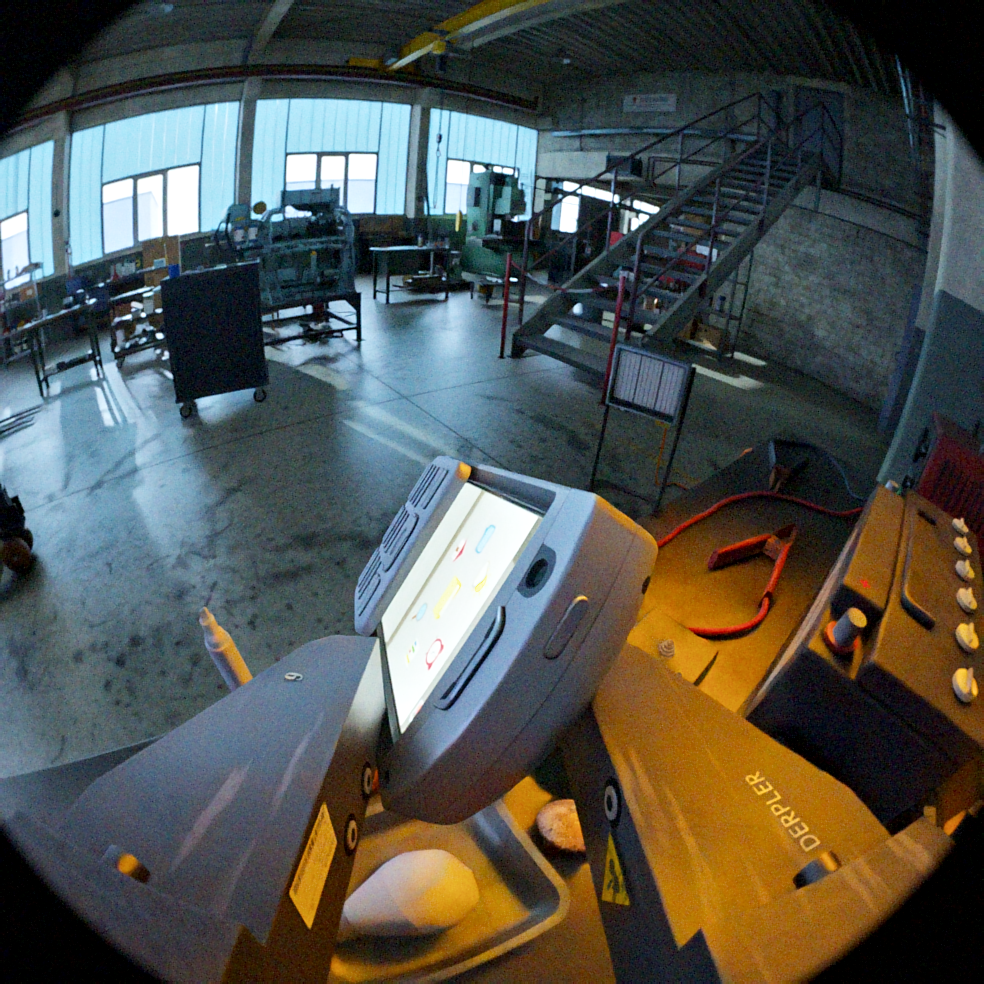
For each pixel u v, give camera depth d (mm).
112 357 4140
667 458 2570
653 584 469
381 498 2043
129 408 2811
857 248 3841
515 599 72
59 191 4028
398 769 70
